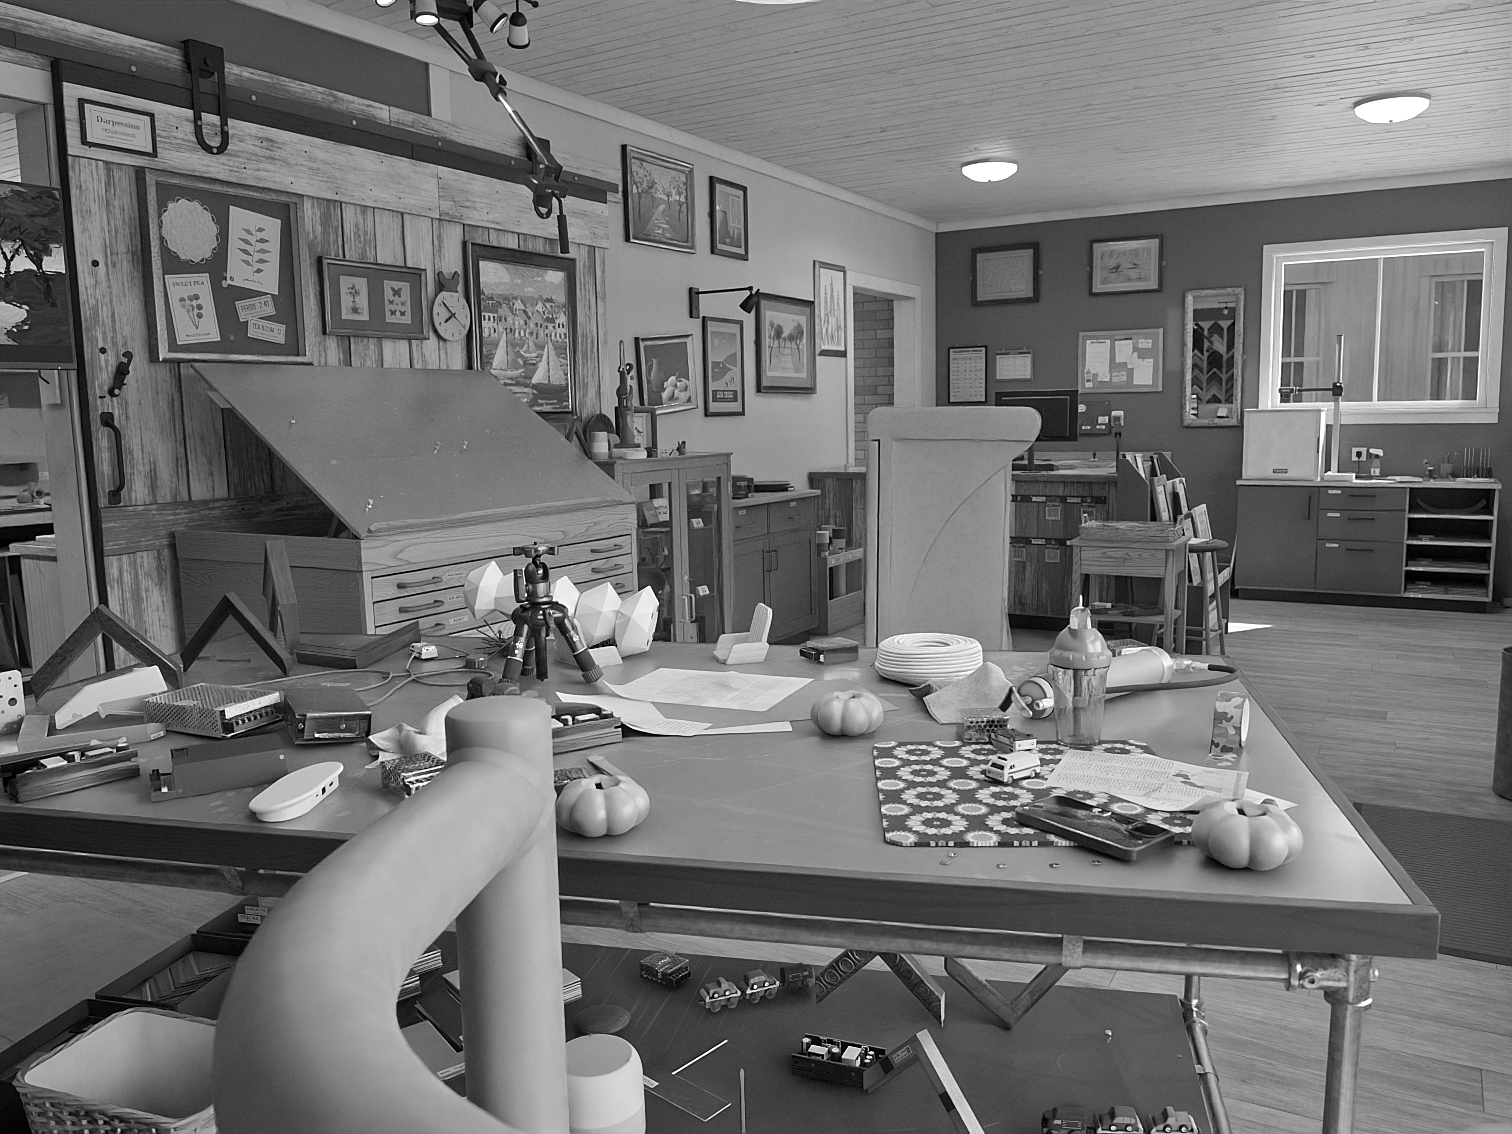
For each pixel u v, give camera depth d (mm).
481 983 846
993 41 4454
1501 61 4743
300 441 3211
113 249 3289
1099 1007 1940
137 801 1295
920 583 4742
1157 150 6400
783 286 6806
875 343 9183
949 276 8794
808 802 1254
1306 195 7452
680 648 2101
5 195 2881
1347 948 958
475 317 4526
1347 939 957
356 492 3139
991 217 8548
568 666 1968
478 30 4195
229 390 3244
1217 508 8017
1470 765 3972
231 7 3614
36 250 2957
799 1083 1740
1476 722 4503
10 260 2902
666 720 1594
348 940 540
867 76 4901
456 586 3322
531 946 848
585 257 5146
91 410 3240
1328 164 6815
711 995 1953
